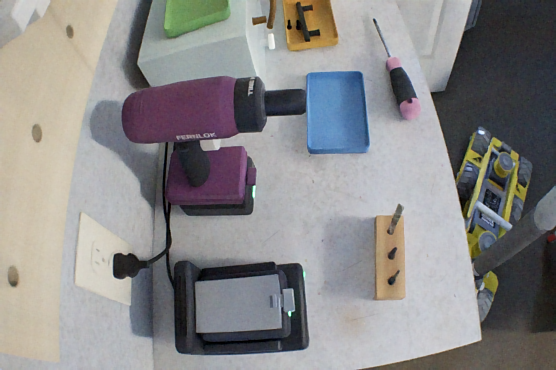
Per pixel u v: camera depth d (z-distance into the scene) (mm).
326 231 464
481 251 989
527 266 1196
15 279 183
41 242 214
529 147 1374
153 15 441
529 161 1235
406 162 483
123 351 362
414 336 401
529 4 1711
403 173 478
